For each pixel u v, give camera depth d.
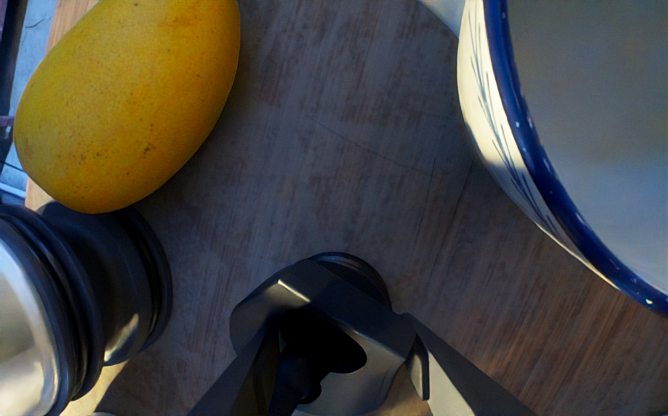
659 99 0.113
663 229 0.087
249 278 0.177
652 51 0.109
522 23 0.121
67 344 0.120
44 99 0.112
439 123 0.149
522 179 0.053
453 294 0.160
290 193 0.166
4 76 1.147
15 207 0.134
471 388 0.064
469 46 0.060
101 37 0.110
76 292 0.132
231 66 0.136
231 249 0.176
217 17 0.122
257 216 0.171
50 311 0.116
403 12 0.144
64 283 0.128
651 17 0.102
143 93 0.115
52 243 0.133
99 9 0.113
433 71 0.146
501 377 0.162
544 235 0.148
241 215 0.172
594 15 0.115
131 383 0.205
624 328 0.147
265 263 0.174
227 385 0.074
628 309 0.145
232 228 0.174
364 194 0.160
